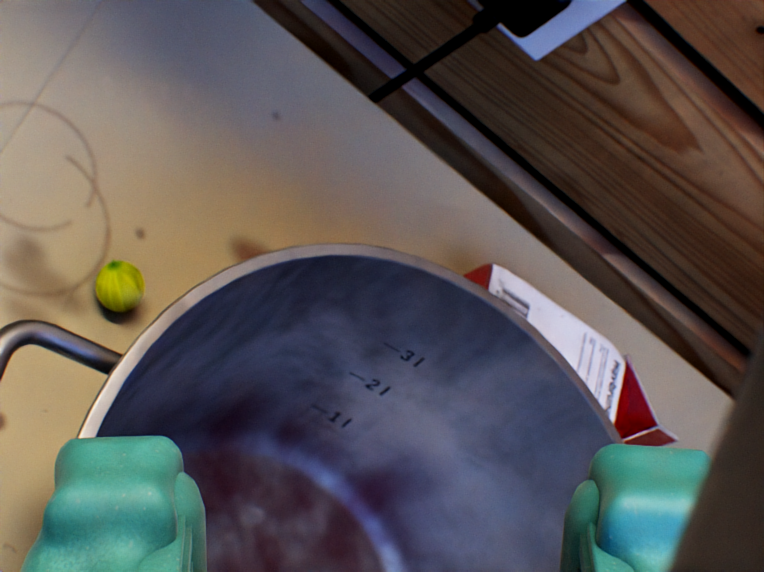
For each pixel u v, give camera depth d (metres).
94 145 0.606
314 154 0.682
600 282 0.891
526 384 0.566
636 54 0.734
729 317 0.877
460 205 0.733
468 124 0.826
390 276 0.528
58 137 0.596
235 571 0.574
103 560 0.153
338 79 0.709
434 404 0.583
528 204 0.854
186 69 0.651
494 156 0.835
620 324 0.780
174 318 0.452
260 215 0.649
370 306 0.541
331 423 0.597
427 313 0.548
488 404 0.576
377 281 0.529
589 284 0.776
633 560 0.155
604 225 0.848
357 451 0.607
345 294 0.530
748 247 0.822
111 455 0.161
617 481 0.160
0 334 0.426
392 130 0.721
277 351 0.549
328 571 0.602
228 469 0.587
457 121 0.824
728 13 0.695
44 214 0.580
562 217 0.856
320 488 0.613
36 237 0.574
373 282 0.529
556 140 0.803
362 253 0.512
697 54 0.743
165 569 0.153
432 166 0.730
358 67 0.809
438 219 0.720
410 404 0.585
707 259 0.841
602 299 0.778
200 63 0.657
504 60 0.768
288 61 0.692
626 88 0.755
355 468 0.613
